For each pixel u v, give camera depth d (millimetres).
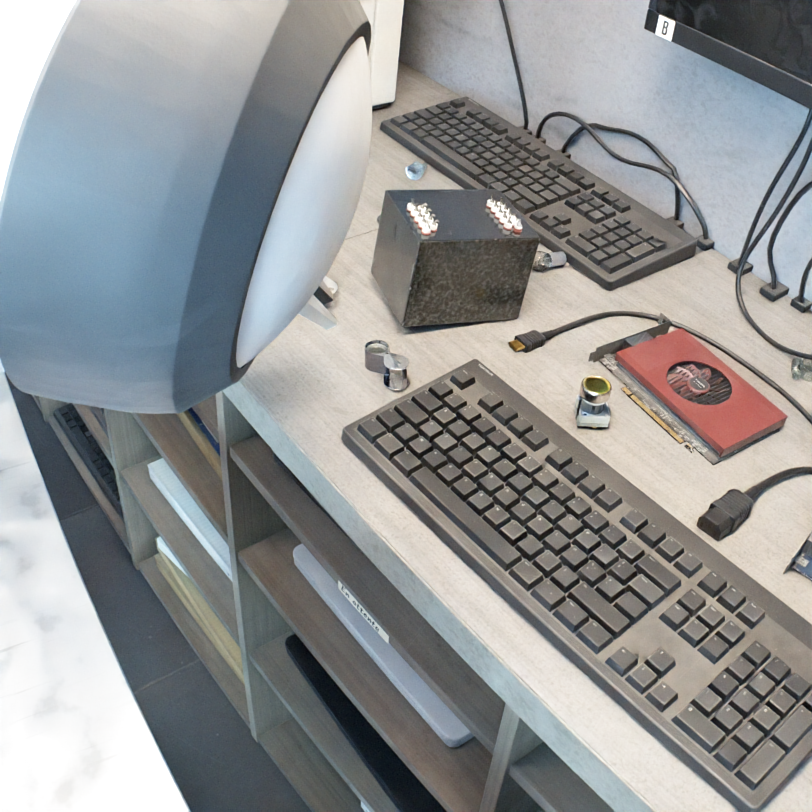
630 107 1215
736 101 1093
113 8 129
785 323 1069
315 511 1004
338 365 892
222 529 1195
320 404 844
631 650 659
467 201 976
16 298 135
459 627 683
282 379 863
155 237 135
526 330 984
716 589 700
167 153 132
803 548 775
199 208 136
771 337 1041
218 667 1518
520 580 695
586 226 1142
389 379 885
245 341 165
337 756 1184
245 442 1070
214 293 145
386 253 960
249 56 138
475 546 721
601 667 646
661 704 620
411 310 926
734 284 1121
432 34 1462
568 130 1310
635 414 901
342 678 1043
